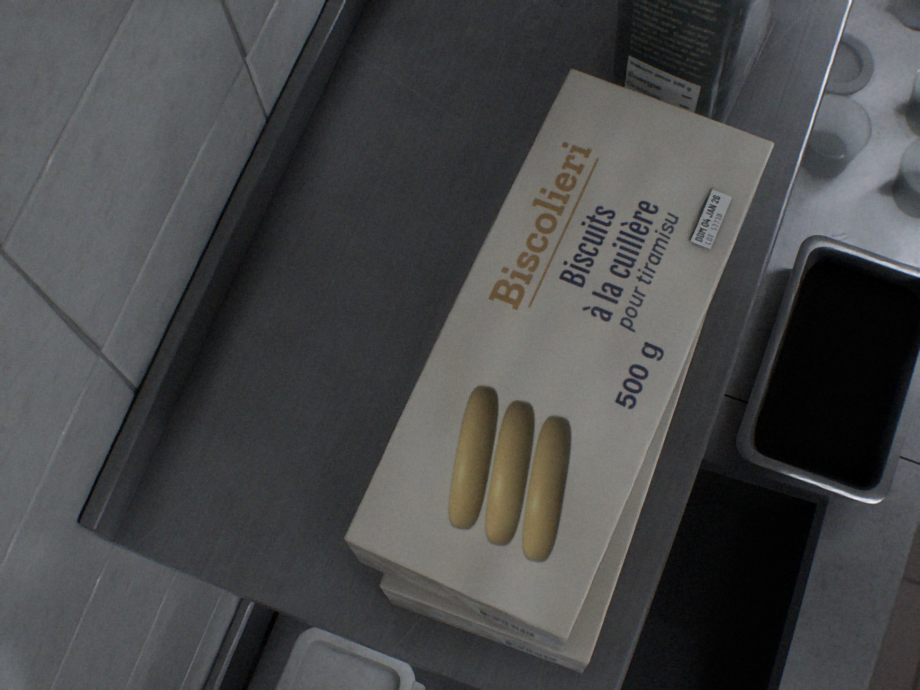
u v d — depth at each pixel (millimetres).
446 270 856
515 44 906
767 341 1374
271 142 847
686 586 1288
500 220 710
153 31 655
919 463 1326
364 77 904
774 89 886
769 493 1200
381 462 672
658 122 724
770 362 1323
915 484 1320
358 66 907
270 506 814
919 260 1394
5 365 627
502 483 665
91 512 776
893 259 1396
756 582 1286
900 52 1474
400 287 854
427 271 857
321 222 871
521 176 717
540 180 716
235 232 832
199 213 801
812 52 894
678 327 686
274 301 855
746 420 1306
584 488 662
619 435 670
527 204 712
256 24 780
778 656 1139
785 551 1282
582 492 662
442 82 900
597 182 714
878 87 1461
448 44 909
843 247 1358
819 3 906
